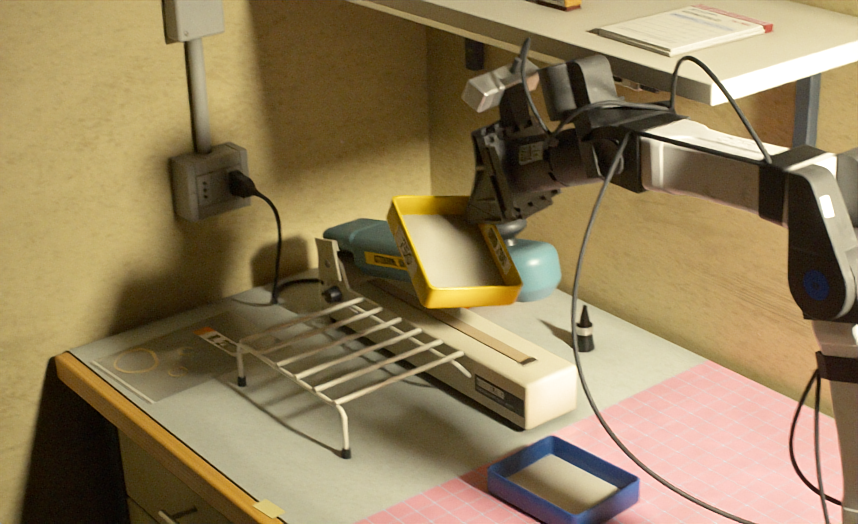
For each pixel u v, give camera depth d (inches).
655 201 74.99
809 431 67.53
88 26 72.70
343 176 85.71
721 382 71.99
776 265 69.65
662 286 76.32
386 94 85.83
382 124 86.33
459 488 64.12
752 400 70.30
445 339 71.23
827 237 46.56
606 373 73.25
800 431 67.56
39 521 79.80
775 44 58.24
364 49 83.83
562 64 55.77
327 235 77.19
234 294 83.42
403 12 69.87
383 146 86.88
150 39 75.11
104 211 76.52
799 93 64.68
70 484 80.35
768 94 67.14
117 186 76.55
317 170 84.40
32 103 72.08
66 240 75.63
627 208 76.79
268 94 80.70
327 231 77.33
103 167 75.69
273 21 79.43
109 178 76.11
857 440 48.97
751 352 72.53
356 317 73.61
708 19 60.63
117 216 77.11
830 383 49.27
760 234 69.92
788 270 48.27
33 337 76.14
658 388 71.65
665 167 52.48
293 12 80.05
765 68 55.38
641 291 77.70
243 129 80.38
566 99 55.98
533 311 79.77
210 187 78.04
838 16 61.93
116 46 74.02
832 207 46.77
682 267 74.76
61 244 75.52
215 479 65.32
